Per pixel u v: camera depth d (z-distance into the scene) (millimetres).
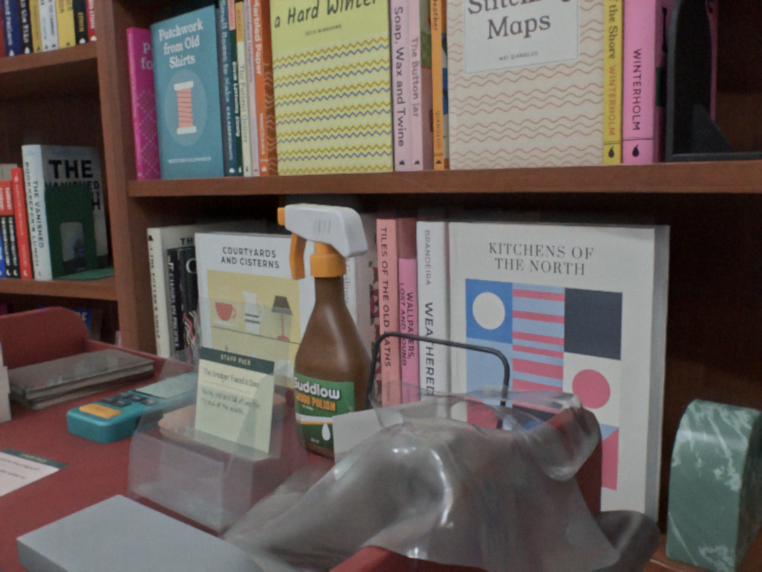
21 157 1552
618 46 594
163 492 554
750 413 601
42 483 575
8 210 1216
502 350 728
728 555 580
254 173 937
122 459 623
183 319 1069
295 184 874
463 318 755
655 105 590
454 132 729
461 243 744
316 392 607
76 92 1449
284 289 938
